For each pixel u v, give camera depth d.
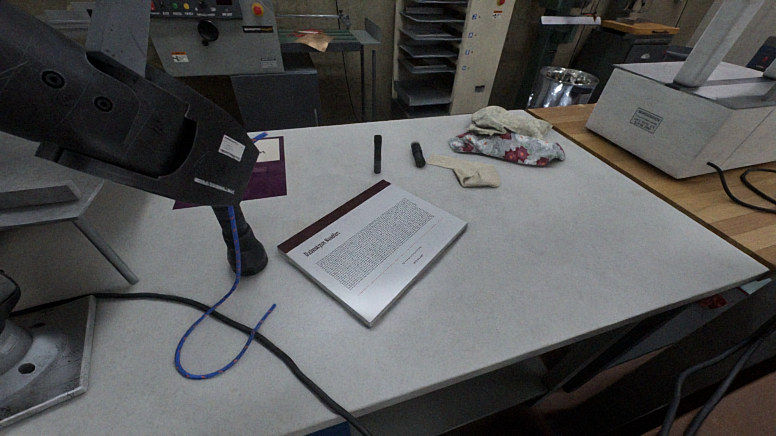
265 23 1.660
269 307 0.434
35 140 0.169
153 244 0.510
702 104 0.665
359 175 0.698
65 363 0.352
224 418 0.330
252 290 0.453
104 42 0.165
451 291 0.471
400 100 2.608
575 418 1.026
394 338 0.409
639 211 0.651
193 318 0.415
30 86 0.149
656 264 0.537
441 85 2.746
